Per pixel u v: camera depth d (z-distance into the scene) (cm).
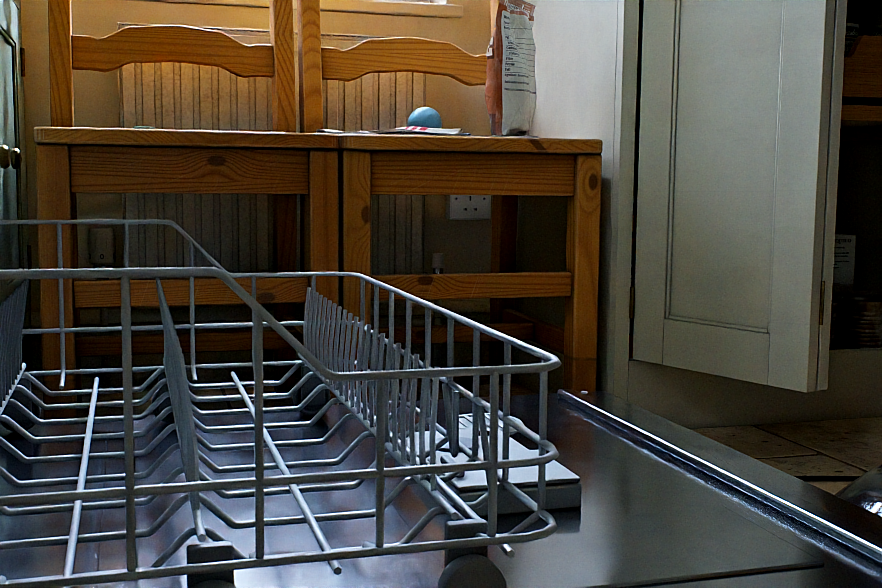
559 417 99.5
